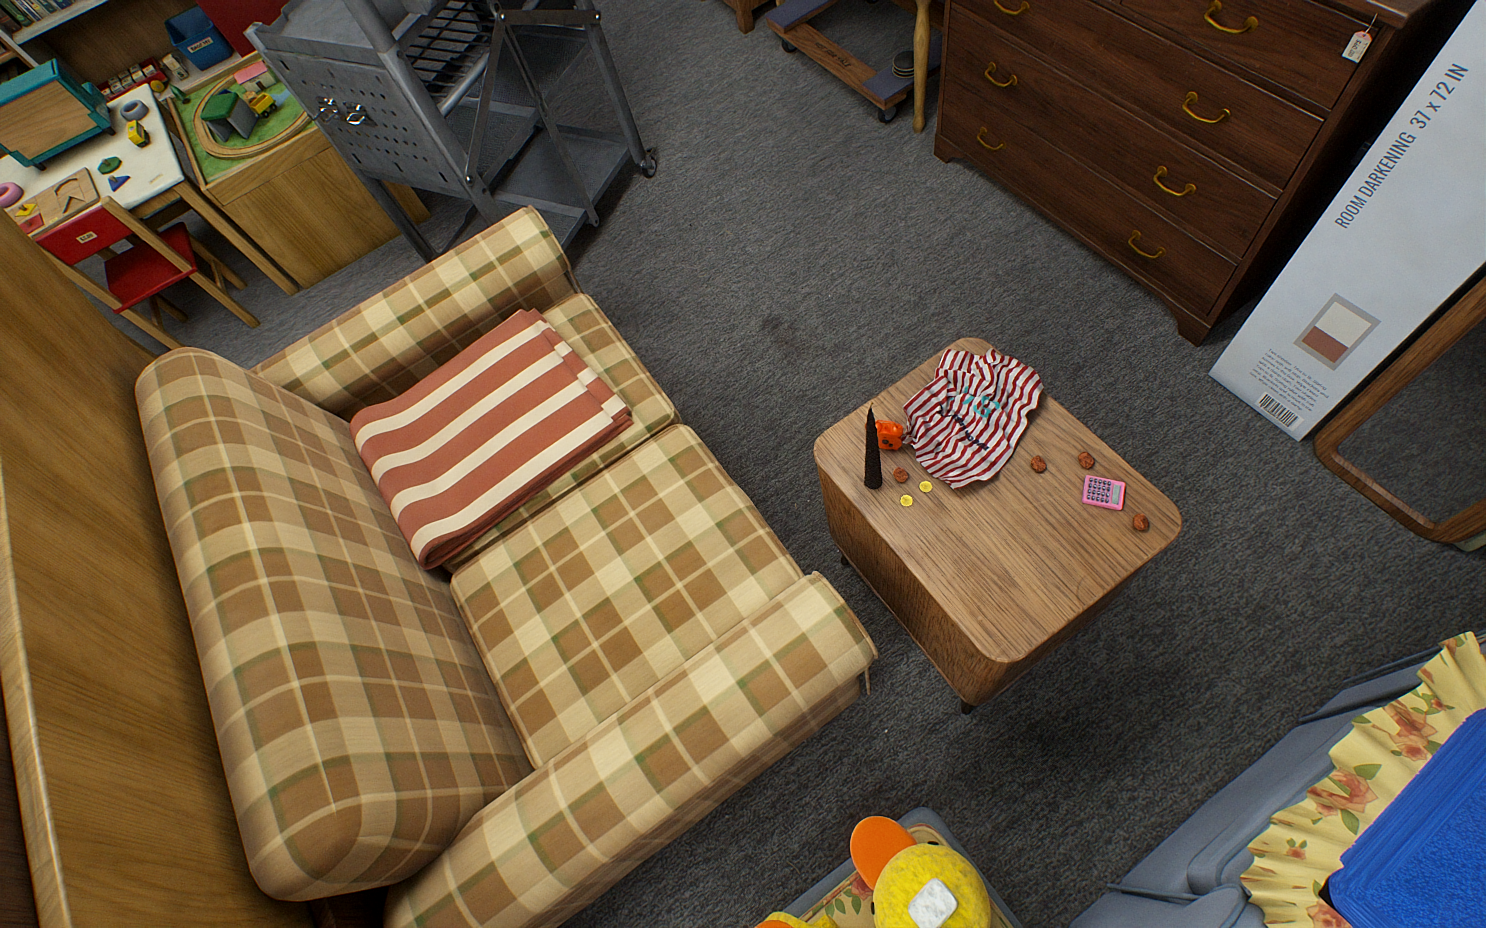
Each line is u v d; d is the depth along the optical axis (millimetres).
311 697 973
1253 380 1702
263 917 867
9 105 2052
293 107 2289
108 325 1365
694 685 1090
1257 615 1537
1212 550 1614
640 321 2197
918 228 2186
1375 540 1568
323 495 1302
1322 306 1469
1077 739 1485
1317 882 790
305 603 1071
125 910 660
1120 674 1528
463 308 1609
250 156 2196
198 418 1221
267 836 878
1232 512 1645
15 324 1019
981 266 2082
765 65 2669
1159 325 1898
